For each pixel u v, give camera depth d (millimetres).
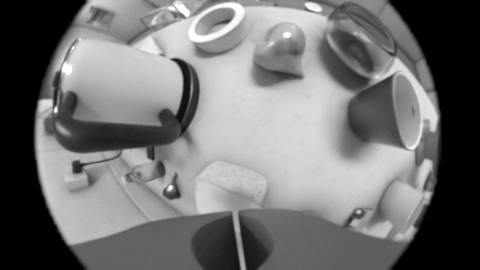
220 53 183
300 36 85
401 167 77
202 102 197
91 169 192
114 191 195
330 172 139
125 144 68
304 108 149
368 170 114
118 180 234
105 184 192
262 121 168
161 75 131
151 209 204
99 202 129
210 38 145
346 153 130
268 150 168
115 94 81
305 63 142
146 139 87
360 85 113
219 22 179
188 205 225
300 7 765
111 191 187
